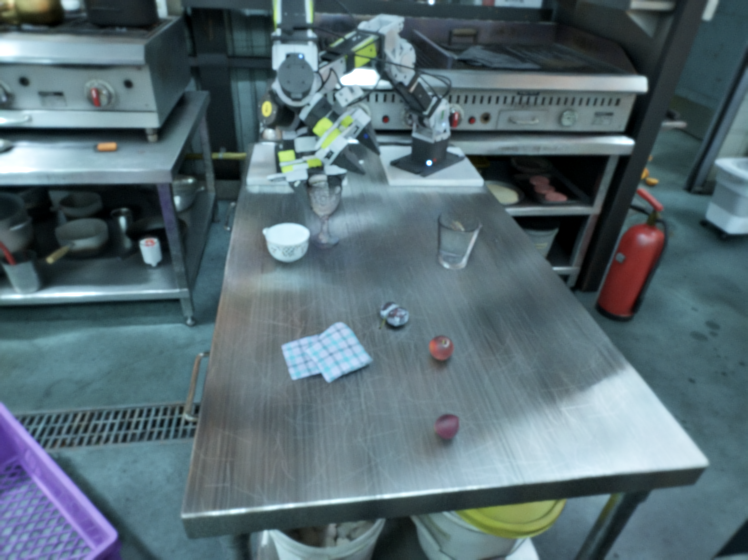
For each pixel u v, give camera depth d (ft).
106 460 4.576
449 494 1.979
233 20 7.786
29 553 3.852
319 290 3.037
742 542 2.494
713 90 13.259
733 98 9.478
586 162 7.086
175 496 4.322
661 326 6.703
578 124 5.781
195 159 8.319
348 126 3.074
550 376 2.527
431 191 4.349
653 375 5.904
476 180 4.462
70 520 4.077
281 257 3.195
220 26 7.550
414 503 1.981
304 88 2.758
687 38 5.375
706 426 5.298
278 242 3.365
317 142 3.203
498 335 2.774
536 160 7.463
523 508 2.817
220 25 7.543
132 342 5.892
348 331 2.611
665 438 2.239
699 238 8.905
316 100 3.015
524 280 3.252
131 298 5.828
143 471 4.504
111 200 7.682
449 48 6.452
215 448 2.069
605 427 2.273
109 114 5.201
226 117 8.317
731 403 5.596
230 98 8.156
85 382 5.340
